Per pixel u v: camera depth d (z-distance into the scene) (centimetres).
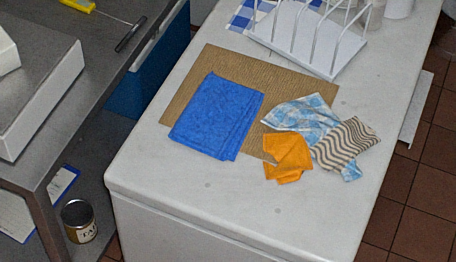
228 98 162.2
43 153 154.1
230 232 145.9
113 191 156.3
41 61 155.8
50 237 171.3
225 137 155.4
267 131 158.6
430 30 180.7
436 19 183.9
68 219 205.2
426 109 274.4
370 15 167.9
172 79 167.9
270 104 163.4
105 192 224.6
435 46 290.7
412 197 249.5
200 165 153.2
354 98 165.7
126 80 225.9
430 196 249.8
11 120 145.7
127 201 155.0
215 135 155.7
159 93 165.3
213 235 150.2
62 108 161.9
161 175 151.4
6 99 149.0
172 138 156.8
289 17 178.7
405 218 244.1
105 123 241.3
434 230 241.3
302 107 158.7
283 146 154.6
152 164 153.0
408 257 234.8
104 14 179.8
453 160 259.7
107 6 182.8
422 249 236.7
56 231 172.7
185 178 151.1
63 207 207.2
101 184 226.4
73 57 161.7
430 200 248.8
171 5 186.8
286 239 142.7
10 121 145.5
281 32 175.2
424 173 255.9
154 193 148.8
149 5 183.3
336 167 152.1
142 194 149.6
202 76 168.1
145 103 238.7
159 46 232.2
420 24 181.8
